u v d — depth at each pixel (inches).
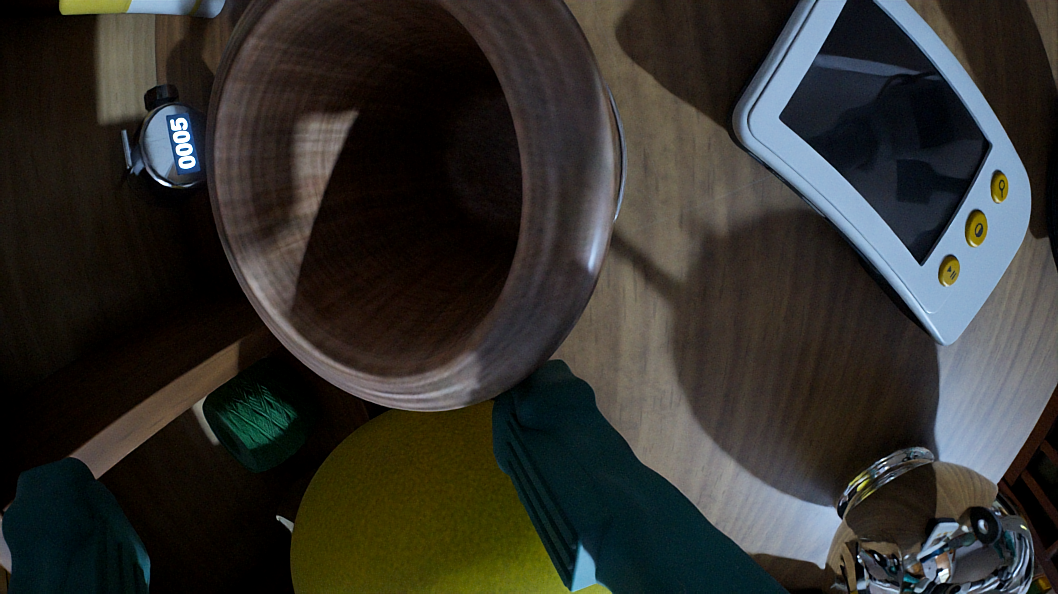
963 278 2.57
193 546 7.43
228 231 2.25
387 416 4.83
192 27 5.38
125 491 5.77
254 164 2.33
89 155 5.03
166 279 7.88
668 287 5.32
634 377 6.13
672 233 4.99
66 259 4.79
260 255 2.48
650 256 5.23
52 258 4.37
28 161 3.28
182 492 7.62
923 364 4.11
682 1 3.62
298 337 2.42
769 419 5.59
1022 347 2.87
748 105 3.04
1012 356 3.05
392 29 2.14
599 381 6.39
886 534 3.28
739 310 5.08
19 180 3.13
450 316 2.85
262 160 2.39
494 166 4.82
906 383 4.36
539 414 2.38
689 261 5.06
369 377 2.28
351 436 4.72
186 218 8.01
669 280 5.27
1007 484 15.51
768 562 7.13
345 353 2.44
